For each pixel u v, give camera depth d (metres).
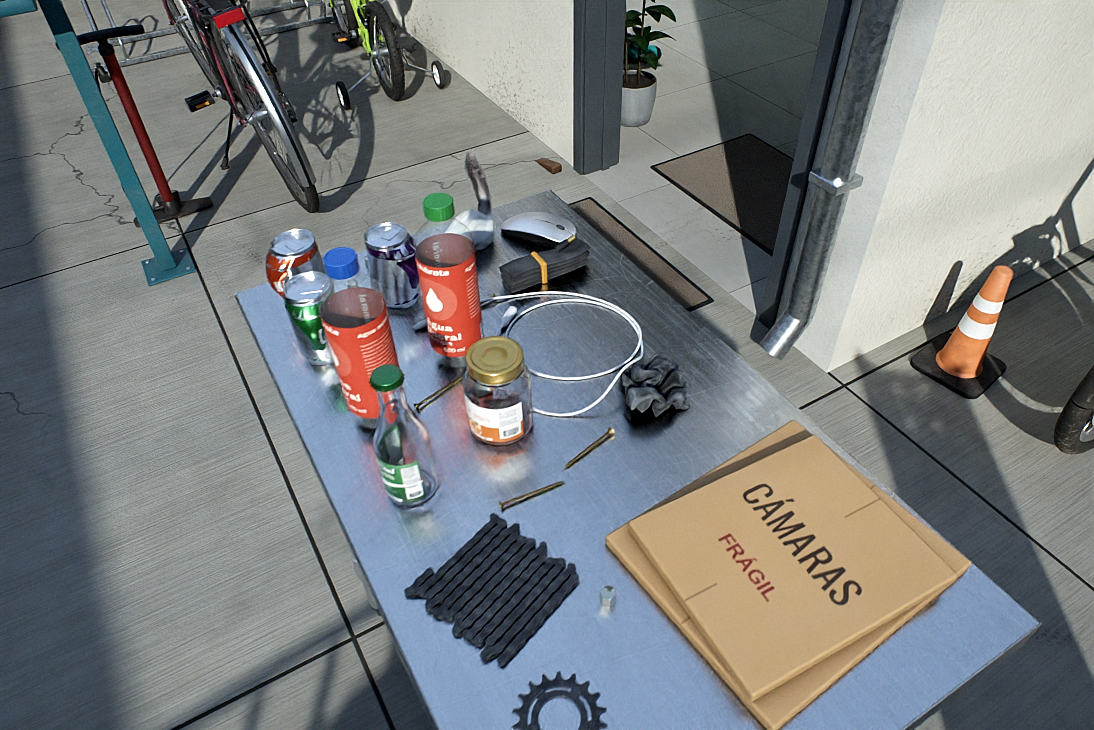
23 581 1.676
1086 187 2.241
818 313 2.030
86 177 2.942
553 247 1.098
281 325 0.987
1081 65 1.808
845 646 0.644
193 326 2.288
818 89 1.737
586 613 0.690
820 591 0.670
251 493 1.836
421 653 0.666
